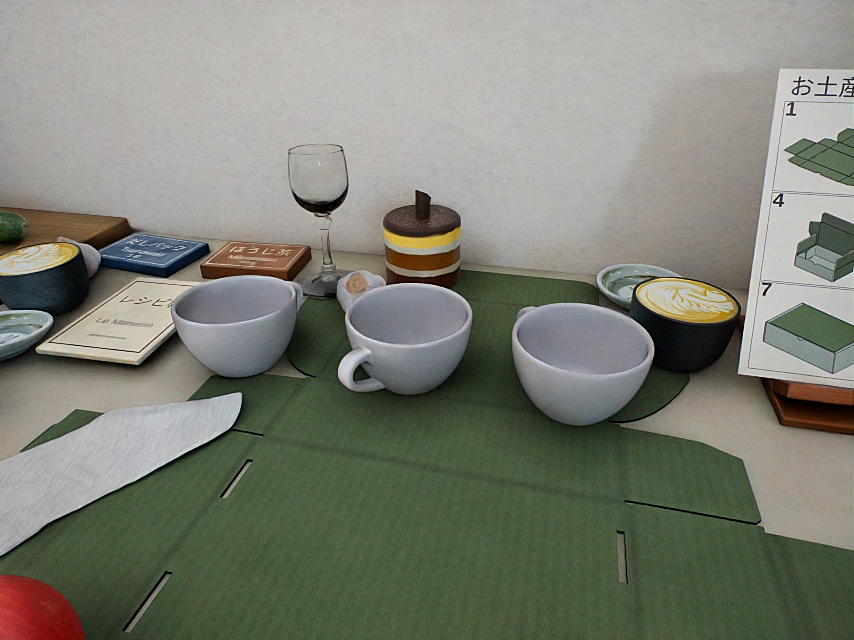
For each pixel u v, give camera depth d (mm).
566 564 321
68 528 348
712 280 628
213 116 683
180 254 685
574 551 328
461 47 574
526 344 456
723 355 506
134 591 310
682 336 448
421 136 630
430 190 659
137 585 313
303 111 651
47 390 475
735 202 581
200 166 723
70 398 465
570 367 471
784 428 421
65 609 251
